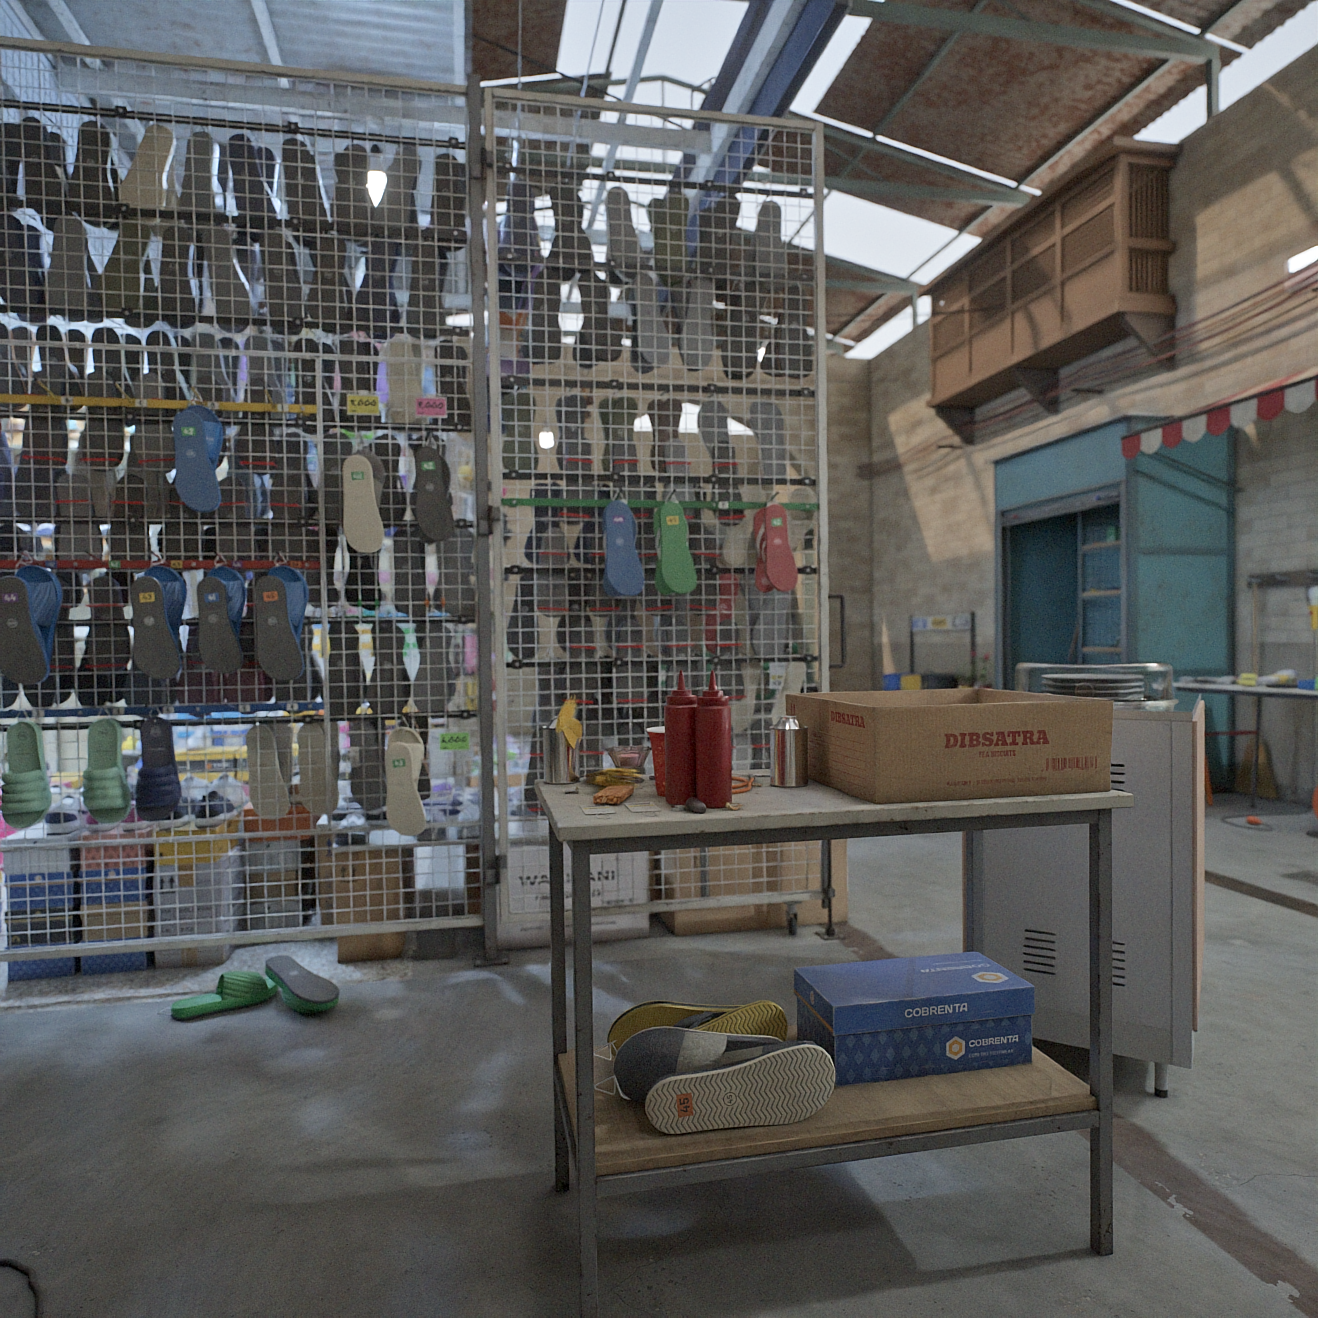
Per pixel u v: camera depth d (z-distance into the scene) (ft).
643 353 9.922
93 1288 4.802
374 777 9.465
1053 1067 5.292
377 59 12.057
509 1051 7.510
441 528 9.013
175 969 9.541
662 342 9.988
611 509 9.314
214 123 8.954
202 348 8.953
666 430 10.320
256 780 9.251
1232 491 18.816
